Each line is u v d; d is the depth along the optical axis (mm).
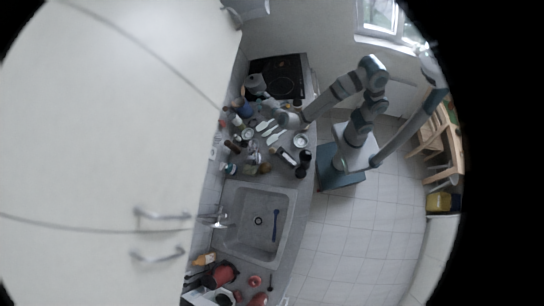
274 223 936
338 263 1073
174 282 328
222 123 926
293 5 478
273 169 894
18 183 61
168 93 267
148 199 263
